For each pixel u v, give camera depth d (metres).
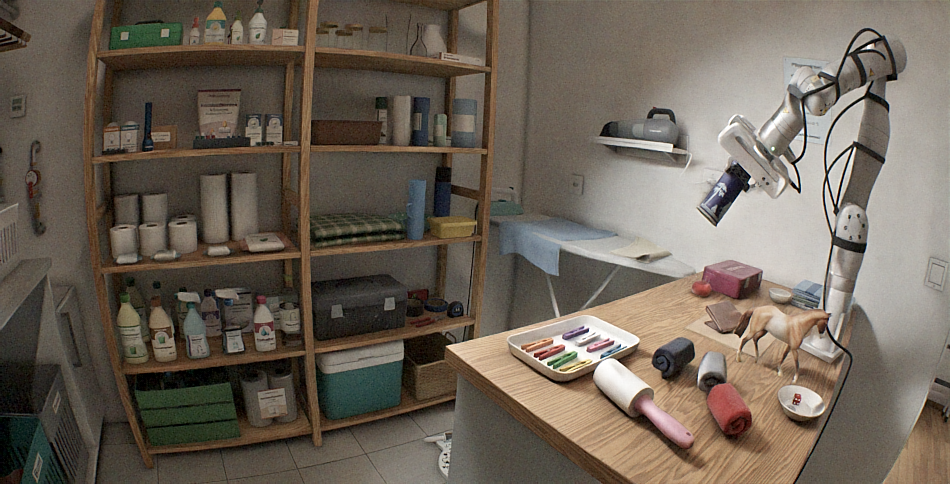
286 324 1.574
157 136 1.316
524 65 2.238
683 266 1.361
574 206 2.064
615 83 1.760
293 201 1.594
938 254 0.532
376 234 1.695
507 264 2.460
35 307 1.039
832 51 0.837
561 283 2.172
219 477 1.398
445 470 1.572
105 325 1.188
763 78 1.127
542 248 1.747
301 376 1.990
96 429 1.270
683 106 1.470
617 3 1.662
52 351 1.090
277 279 1.844
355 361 1.736
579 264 2.057
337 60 1.562
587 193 1.983
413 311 1.956
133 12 1.285
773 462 0.387
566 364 0.722
